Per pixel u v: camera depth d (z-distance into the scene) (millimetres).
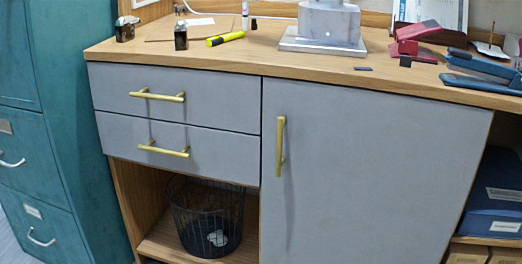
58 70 786
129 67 817
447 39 910
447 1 905
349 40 799
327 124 746
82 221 941
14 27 688
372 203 801
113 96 869
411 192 761
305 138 774
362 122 723
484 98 622
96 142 976
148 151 915
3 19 688
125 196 1082
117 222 1118
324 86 712
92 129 951
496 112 1036
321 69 698
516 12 896
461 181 715
